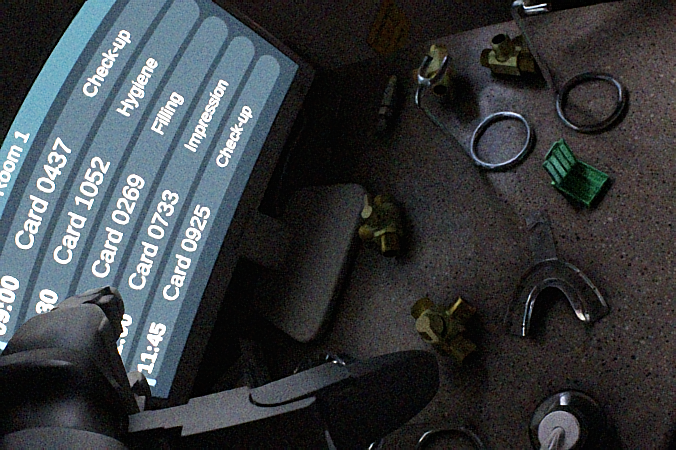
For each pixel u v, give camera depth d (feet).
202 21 1.141
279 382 0.343
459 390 0.899
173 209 1.158
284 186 1.897
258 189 1.358
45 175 0.892
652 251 0.679
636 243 0.713
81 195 0.966
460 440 0.837
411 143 1.373
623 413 0.601
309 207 1.594
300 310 1.387
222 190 1.264
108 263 1.034
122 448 0.205
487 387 0.850
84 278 0.988
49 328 0.322
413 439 0.926
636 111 0.797
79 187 0.960
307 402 0.296
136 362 1.104
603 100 0.879
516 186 1.004
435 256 1.118
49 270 0.918
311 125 1.945
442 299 1.045
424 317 0.893
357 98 1.741
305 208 1.612
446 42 1.442
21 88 0.817
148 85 1.059
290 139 1.982
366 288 1.265
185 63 1.126
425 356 0.370
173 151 1.139
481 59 1.181
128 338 1.085
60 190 0.925
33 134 0.856
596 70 0.918
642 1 0.842
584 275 0.760
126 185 1.052
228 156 1.266
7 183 0.822
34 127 0.855
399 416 0.347
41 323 0.337
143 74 1.043
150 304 1.129
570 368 0.727
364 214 1.182
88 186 0.977
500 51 1.060
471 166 1.143
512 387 0.806
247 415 0.289
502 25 1.250
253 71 1.290
